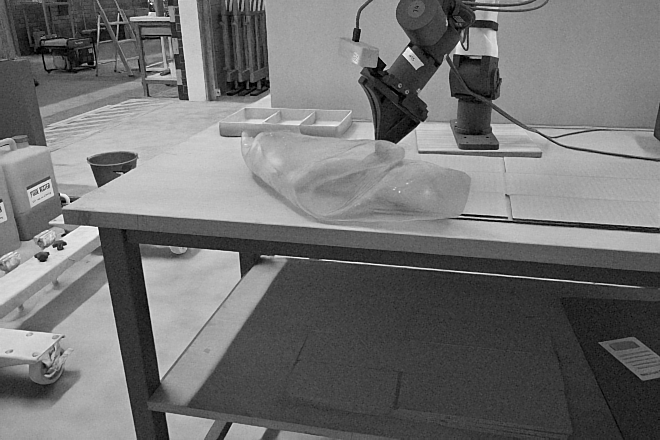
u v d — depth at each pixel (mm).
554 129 1192
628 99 1175
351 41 811
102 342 1918
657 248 661
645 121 1183
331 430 881
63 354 1738
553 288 1268
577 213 744
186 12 5598
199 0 5542
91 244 2208
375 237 723
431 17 749
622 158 992
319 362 1000
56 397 1665
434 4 750
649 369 993
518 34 1176
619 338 1081
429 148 1028
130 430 1535
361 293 1262
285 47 1293
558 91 1199
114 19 12746
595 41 1150
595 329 1110
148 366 946
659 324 1122
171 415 1586
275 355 1057
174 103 5803
